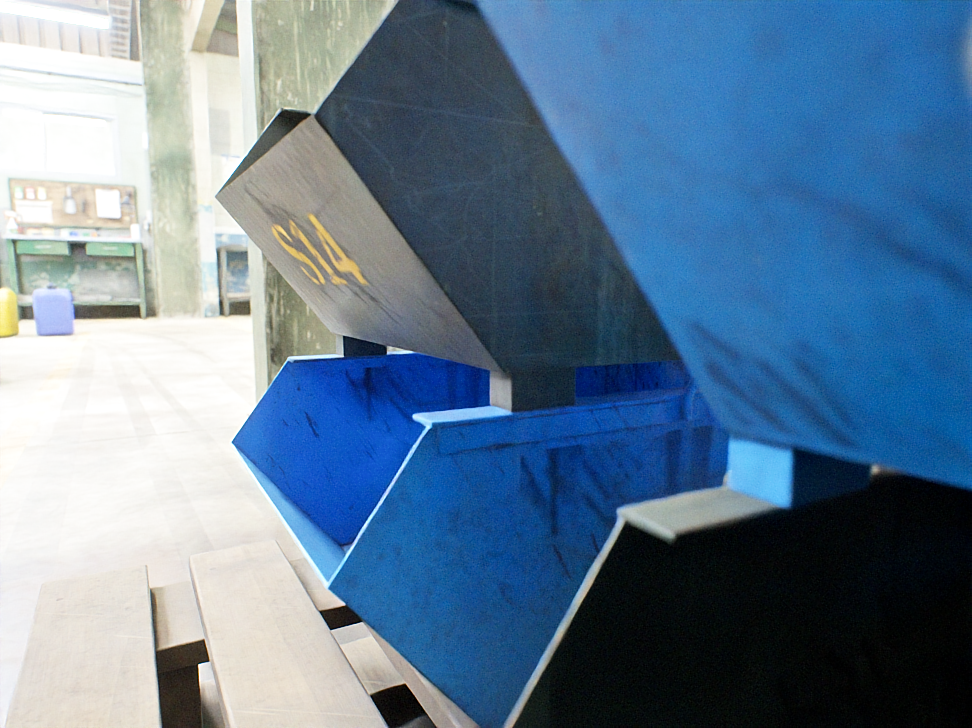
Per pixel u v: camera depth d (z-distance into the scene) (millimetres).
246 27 1703
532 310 320
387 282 347
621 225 163
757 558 215
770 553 219
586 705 186
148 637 486
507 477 326
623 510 185
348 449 593
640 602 191
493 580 330
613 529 366
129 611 524
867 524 245
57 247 6517
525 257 315
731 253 143
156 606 577
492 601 331
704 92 118
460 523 316
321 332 1923
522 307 317
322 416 577
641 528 188
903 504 256
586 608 181
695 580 202
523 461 330
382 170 275
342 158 268
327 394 577
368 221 300
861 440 157
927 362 126
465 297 301
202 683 633
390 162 276
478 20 288
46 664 451
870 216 112
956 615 289
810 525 228
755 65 107
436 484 307
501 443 320
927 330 120
